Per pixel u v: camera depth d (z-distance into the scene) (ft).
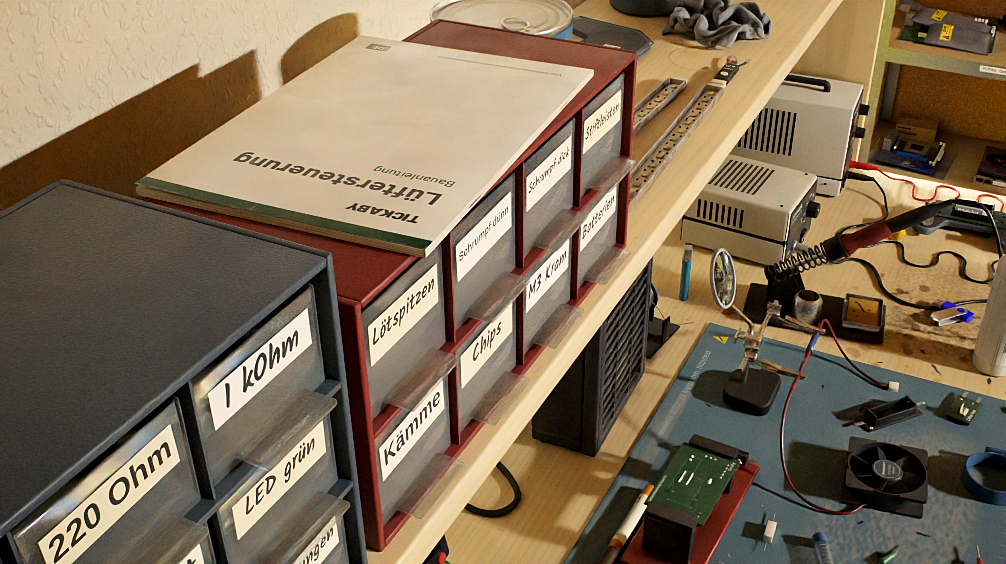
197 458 1.165
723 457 3.503
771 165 5.000
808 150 5.287
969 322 4.462
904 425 3.908
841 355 4.281
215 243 1.298
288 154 1.689
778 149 5.349
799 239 4.921
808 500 3.594
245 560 1.343
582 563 3.374
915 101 10.993
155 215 1.358
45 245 1.298
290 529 1.387
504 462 3.780
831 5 3.709
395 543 1.614
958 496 3.597
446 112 1.821
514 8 2.512
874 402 4.021
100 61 2.031
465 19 2.451
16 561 0.941
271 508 1.419
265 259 1.265
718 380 4.144
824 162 5.284
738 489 3.607
